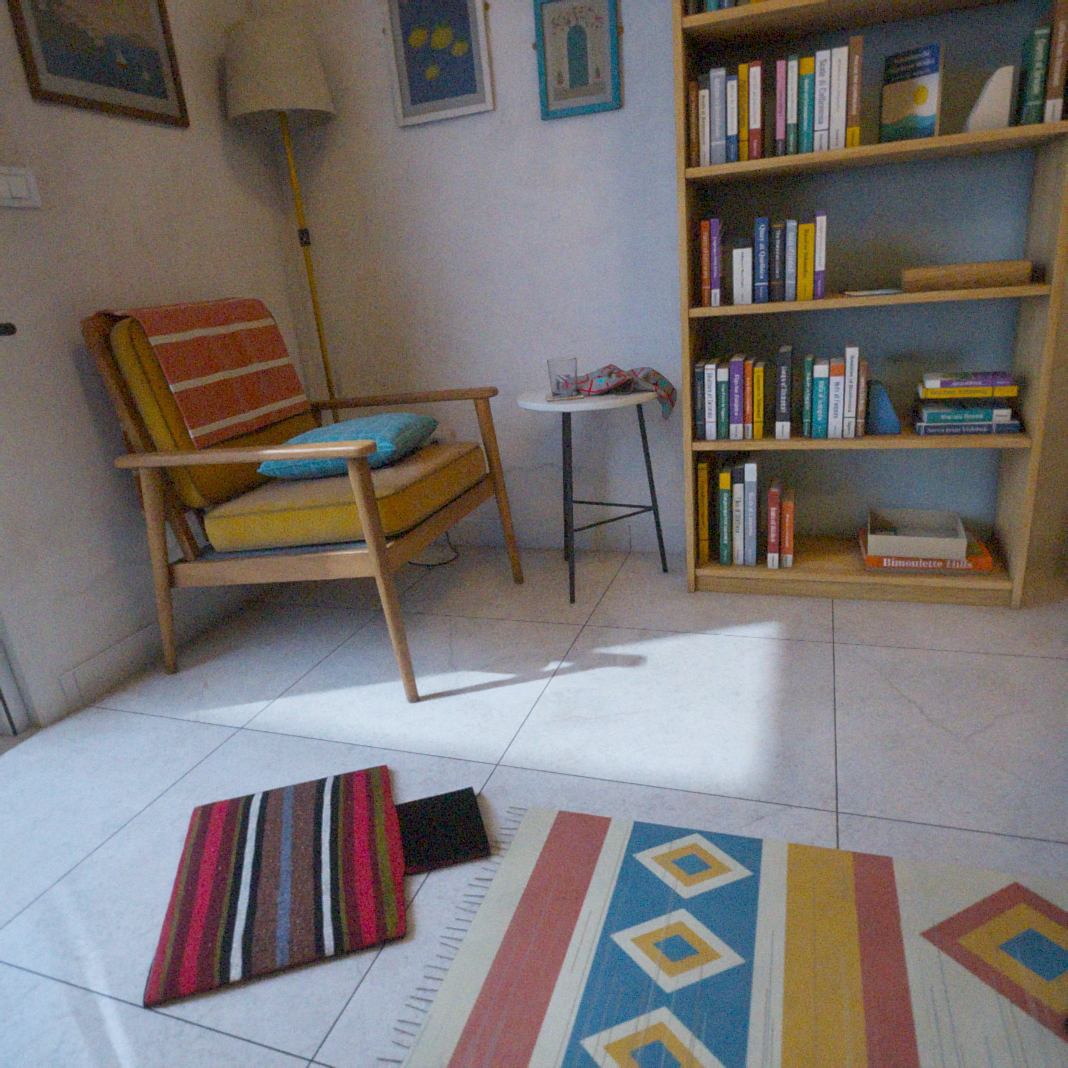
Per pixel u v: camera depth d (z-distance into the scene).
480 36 2.059
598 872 1.163
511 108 2.114
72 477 1.773
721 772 1.368
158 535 1.780
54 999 1.035
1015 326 1.885
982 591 1.865
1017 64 1.709
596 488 2.424
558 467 2.441
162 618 1.859
